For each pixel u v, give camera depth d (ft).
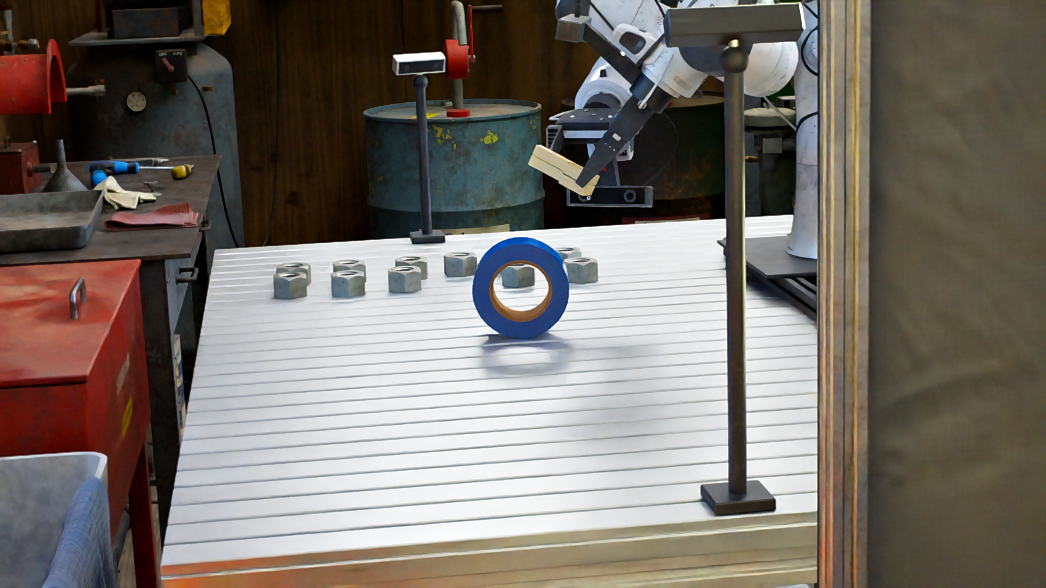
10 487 6.776
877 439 2.918
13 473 6.769
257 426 6.479
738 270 5.260
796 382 6.811
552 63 19.495
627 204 8.165
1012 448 2.969
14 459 6.761
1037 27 2.816
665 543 5.301
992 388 2.937
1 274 9.621
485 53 19.375
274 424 6.497
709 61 6.746
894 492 2.946
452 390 6.878
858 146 2.724
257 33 19.010
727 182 5.216
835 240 2.751
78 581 5.507
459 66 17.429
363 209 19.563
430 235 10.078
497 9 17.515
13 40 17.347
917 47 2.786
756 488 5.459
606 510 5.424
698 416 6.428
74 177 12.282
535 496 5.580
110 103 16.936
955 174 2.842
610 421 6.386
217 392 6.976
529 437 6.217
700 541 5.316
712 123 17.991
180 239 10.679
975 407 2.939
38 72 15.135
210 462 6.061
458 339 7.713
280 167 19.346
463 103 19.292
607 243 9.845
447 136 17.520
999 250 2.886
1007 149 2.850
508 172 17.801
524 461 5.944
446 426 6.390
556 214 19.861
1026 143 2.855
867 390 2.811
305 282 8.717
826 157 2.763
